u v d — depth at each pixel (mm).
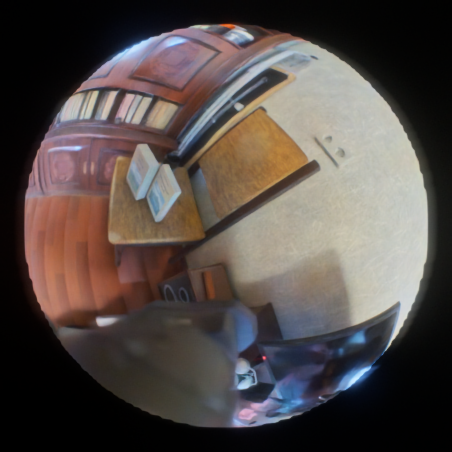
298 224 496
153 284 825
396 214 212
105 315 501
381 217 264
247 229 656
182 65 314
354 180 334
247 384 172
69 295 371
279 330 483
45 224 350
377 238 276
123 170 511
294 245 505
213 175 652
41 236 299
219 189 624
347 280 348
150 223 516
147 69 262
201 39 173
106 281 613
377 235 277
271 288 563
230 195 588
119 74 198
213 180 651
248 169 539
